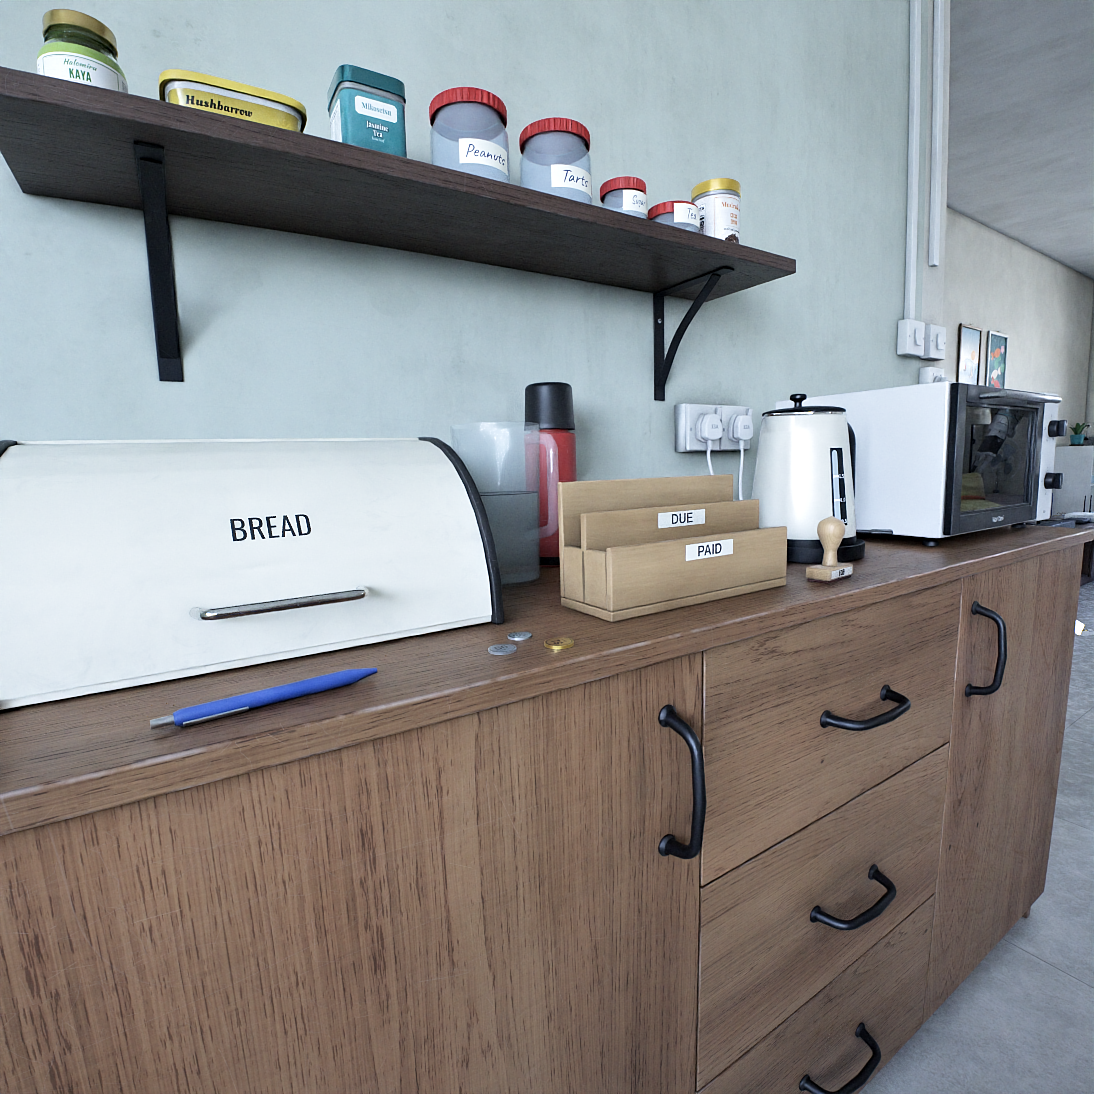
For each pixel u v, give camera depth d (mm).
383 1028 404
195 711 345
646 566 562
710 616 557
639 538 606
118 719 355
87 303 621
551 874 471
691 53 1033
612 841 504
